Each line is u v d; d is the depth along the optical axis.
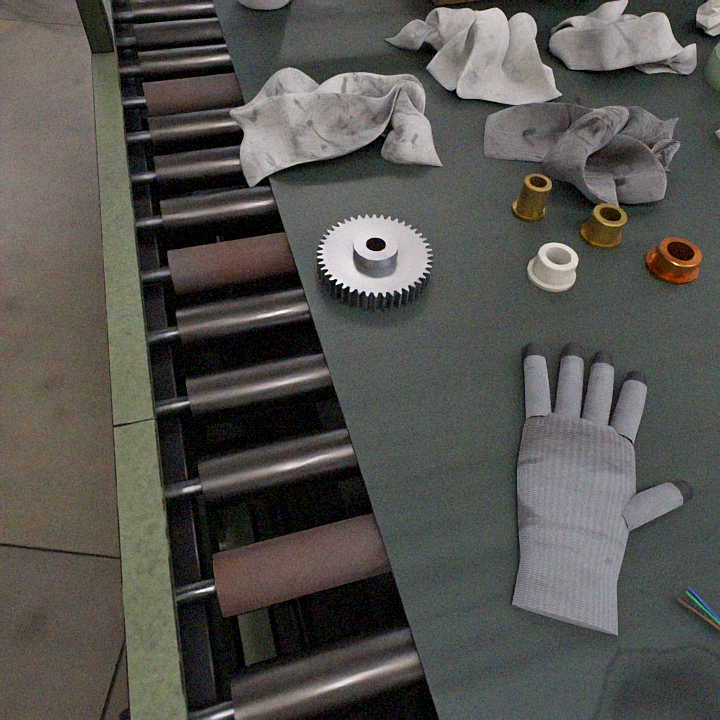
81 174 1.932
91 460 1.348
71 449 1.362
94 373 1.485
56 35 2.442
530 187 0.631
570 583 0.419
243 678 0.395
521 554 0.437
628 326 0.575
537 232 0.649
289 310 0.583
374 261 0.568
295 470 0.485
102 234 0.601
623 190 0.663
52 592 1.179
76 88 2.221
